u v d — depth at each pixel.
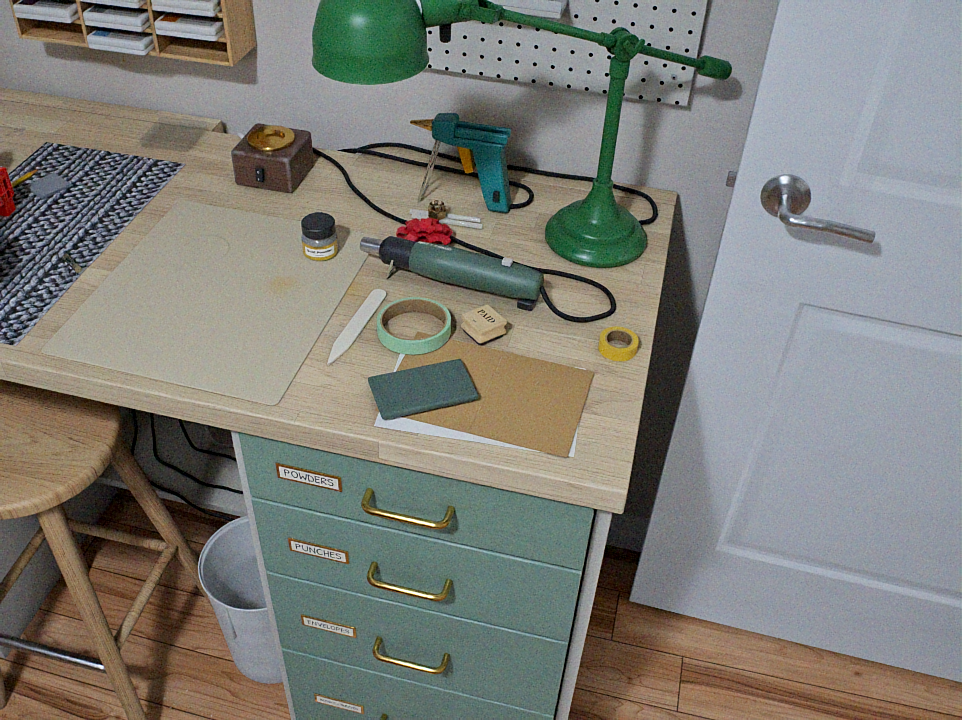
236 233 1.264
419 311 1.155
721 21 1.228
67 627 1.768
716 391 1.446
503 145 1.256
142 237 1.253
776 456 1.500
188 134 1.462
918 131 1.104
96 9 1.348
